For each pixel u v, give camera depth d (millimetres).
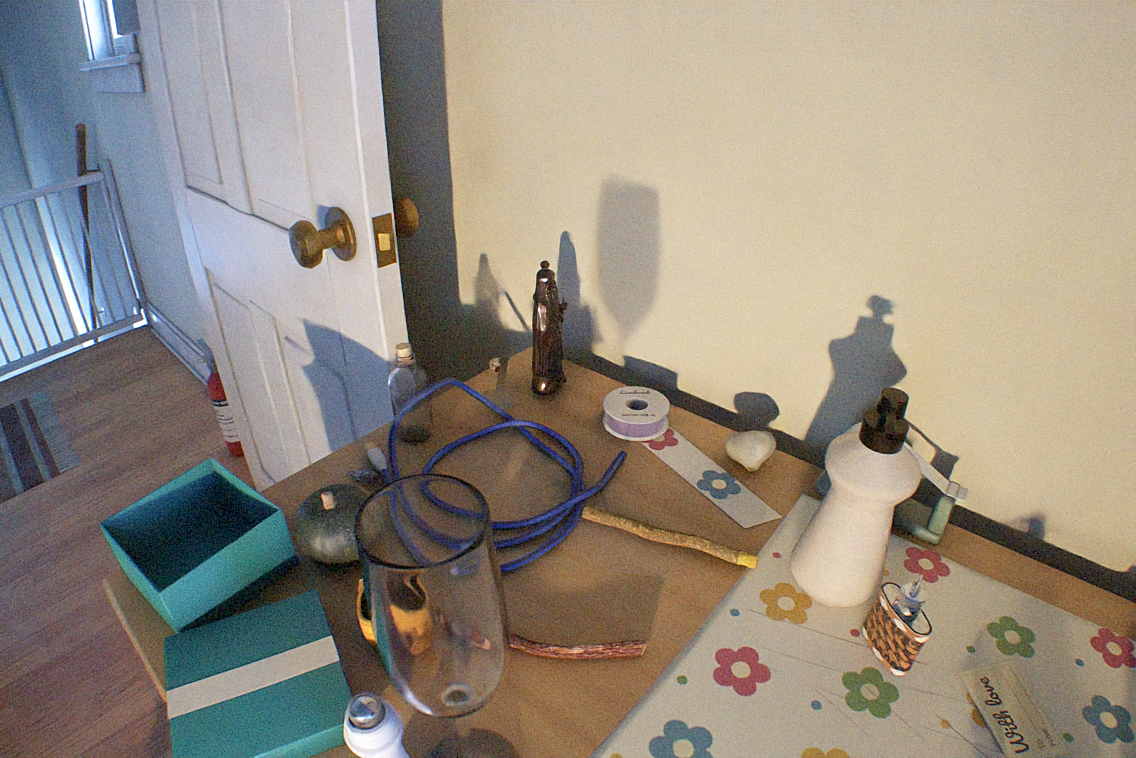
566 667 408
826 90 491
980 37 396
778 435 661
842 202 521
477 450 617
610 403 651
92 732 997
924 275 497
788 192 551
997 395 490
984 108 415
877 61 454
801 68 497
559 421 662
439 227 905
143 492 1622
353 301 711
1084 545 474
